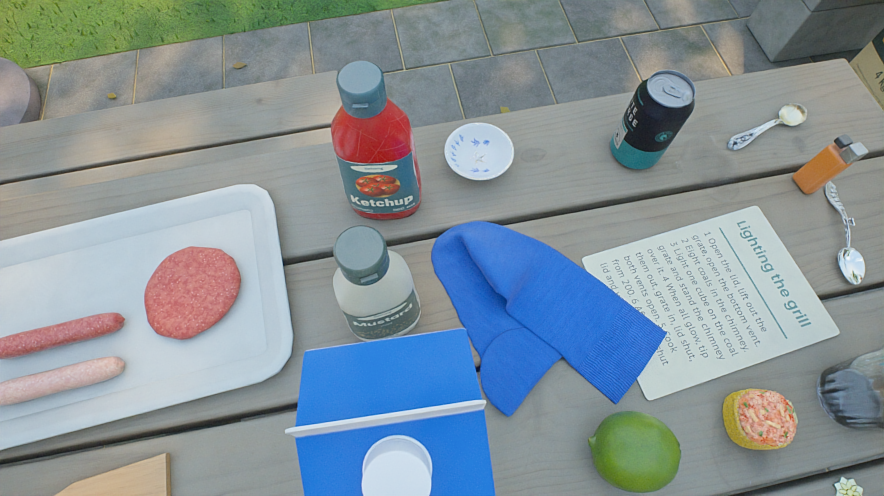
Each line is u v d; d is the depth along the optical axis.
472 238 0.486
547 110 0.582
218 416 0.445
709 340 0.461
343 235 0.328
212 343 0.467
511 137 0.567
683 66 1.585
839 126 0.566
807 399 0.439
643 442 0.372
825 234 0.507
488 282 0.472
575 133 0.568
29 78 1.563
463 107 1.529
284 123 0.957
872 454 0.419
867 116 0.571
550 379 0.452
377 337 0.439
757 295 0.479
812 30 1.473
